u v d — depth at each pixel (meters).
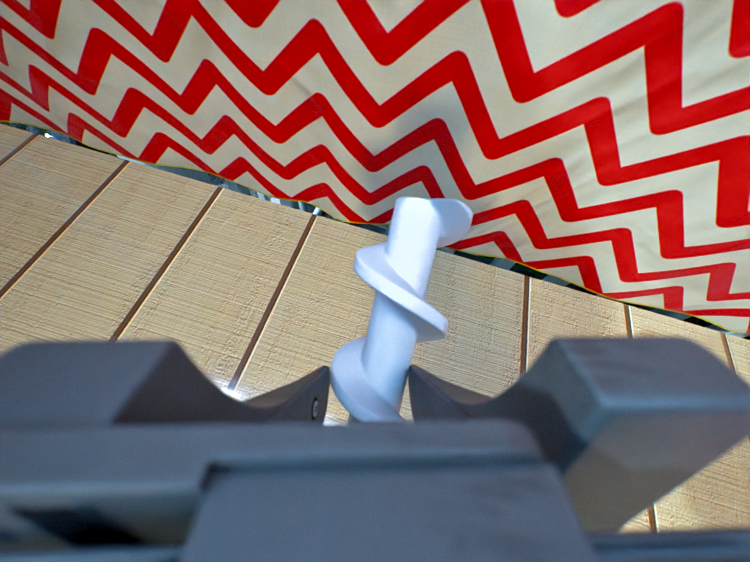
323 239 0.446
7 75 0.404
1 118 0.472
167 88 0.359
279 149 0.386
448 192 0.373
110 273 0.388
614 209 0.336
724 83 0.224
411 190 0.401
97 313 0.364
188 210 0.442
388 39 0.249
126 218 0.425
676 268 0.371
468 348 0.395
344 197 0.418
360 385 0.133
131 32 0.311
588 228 0.369
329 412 0.344
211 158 0.444
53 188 0.434
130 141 0.438
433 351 0.388
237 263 0.413
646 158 0.283
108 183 0.448
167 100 0.374
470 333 0.405
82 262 0.390
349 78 0.280
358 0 0.229
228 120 0.368
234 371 0.352
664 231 0.337
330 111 0.315
